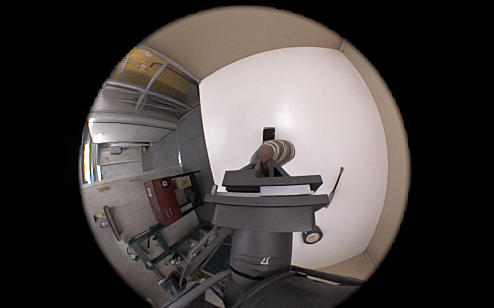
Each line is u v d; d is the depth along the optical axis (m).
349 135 0.326
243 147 0.535
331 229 0.413
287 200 0.062
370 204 0.290
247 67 0.442
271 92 0.435
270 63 0.391
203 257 0.307
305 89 0.368
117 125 0.657
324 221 0.429
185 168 1.811
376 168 0.262
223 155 0.582
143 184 1.020
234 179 0.085
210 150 0.609
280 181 0.072
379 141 0.226
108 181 0.473
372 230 0.258
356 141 0.312
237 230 0.071
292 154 0.264
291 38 0.219
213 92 0.546
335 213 0.401
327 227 0.423
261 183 0.076
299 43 0.246
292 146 0.272
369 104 0.207
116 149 1.656
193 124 1.602
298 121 0.420
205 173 1.640
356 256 0.295
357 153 0.319
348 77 0.223
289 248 0.055
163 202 0.905
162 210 0.863
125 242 0.452
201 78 0.547
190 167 1.753
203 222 1.794
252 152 0.523
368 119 0.243
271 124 0.468
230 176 0.089
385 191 0.219
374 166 0.269
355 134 0.308
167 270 0.806
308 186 0.065
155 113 1.230
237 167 0.563
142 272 0.402
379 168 0.248
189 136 1.667
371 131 0.249
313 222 0.050
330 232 0.416
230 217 0.069
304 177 0.067
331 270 0.353
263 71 0.419
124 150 2.081
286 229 0.054
